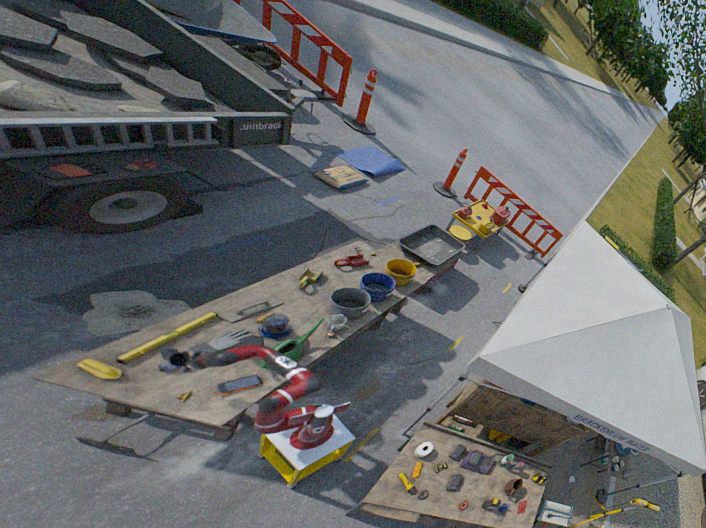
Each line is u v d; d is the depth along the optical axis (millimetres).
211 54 2507
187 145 2296
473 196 5240
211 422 1700
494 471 2651
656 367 3153
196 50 2506
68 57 2097
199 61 2557
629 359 2906
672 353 3353
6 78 1890
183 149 2357
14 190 1701
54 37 2055
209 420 1698
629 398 2767
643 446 2768
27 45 1962
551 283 2873
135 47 2356
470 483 2463
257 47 3548
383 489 2052
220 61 2538
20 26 1952
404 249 3454
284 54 3888
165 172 2145
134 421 1797
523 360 2102
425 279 3193
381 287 2770
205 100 2530
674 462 3085
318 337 2260
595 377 2544
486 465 2569
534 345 2183
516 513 2605
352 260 2733
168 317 2191
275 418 1598
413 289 3032
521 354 2100
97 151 1933
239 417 1989
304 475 2172
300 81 3199
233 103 2767
